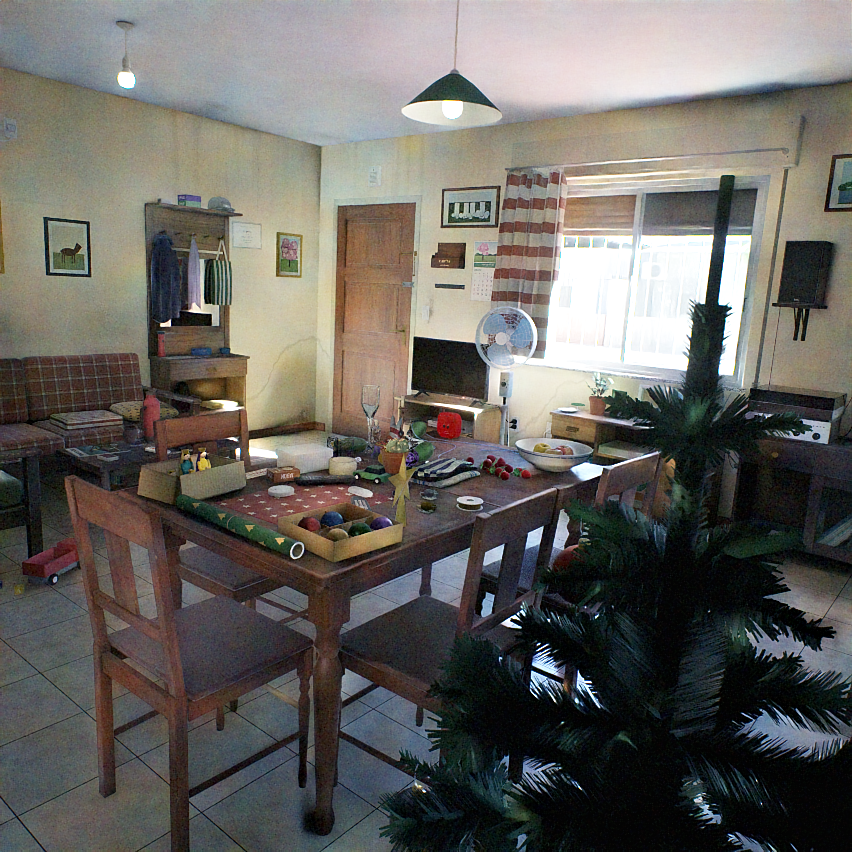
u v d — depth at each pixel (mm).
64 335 4934
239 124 5672
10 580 3225
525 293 4981
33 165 4609
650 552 577
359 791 2003
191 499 1943
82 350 5046
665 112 4439
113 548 1663
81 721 2247
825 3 2843
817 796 522
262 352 6260
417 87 4351
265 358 6296
